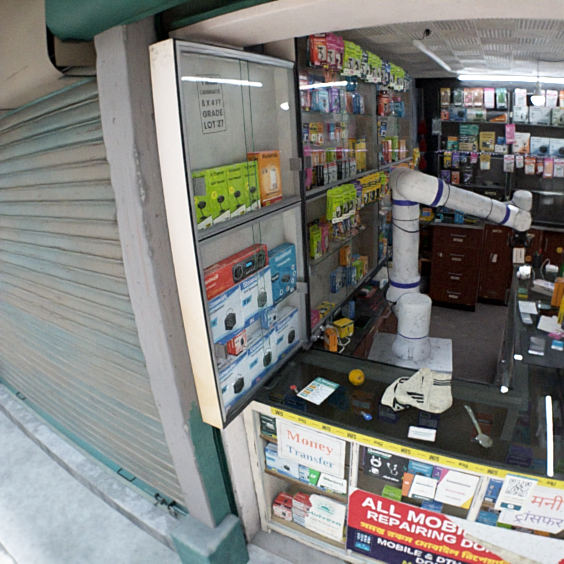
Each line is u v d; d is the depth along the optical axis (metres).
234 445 1.587
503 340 2.941
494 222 1.727
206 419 1.366
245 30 1.076
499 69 2.906
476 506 1.167
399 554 1.427
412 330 1.820
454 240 3.874
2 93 1.118
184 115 0.997
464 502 1.198
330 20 1.013
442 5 0.836
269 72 1.335
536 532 1.138
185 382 1.284
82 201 1.457
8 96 1.130
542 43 1.805
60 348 2.027
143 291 1.170
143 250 1.107
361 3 0.854
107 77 0.965
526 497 1.054
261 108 1.449
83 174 1.383
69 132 1.356
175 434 1.370
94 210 1.414
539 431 1.180
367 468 1.368
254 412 1.586
